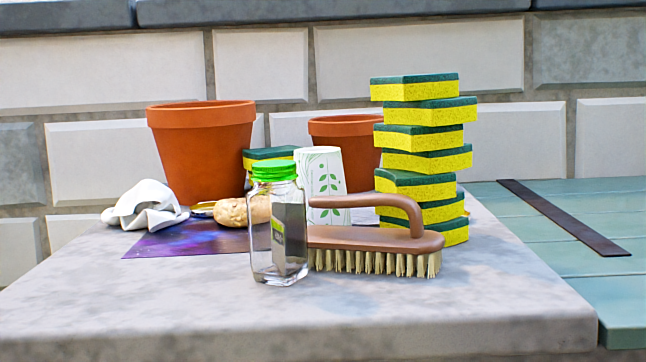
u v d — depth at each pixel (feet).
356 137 3.255
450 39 3.799
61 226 3.996
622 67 3.837
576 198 3.254
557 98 3.903
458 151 2.356
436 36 3.797
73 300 1.985
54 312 1.894
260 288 2.016
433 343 1.752
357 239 2.100
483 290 1.914
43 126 3.922
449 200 2.358
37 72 3.829
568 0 3.704
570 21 3.787
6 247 4.019
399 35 3.797
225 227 2.771
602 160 3.930
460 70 3.831
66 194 3.956
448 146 2.310
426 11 3.708
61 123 3.914
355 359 1.762
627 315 1.818
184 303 1.918
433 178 2.284
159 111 3.098
